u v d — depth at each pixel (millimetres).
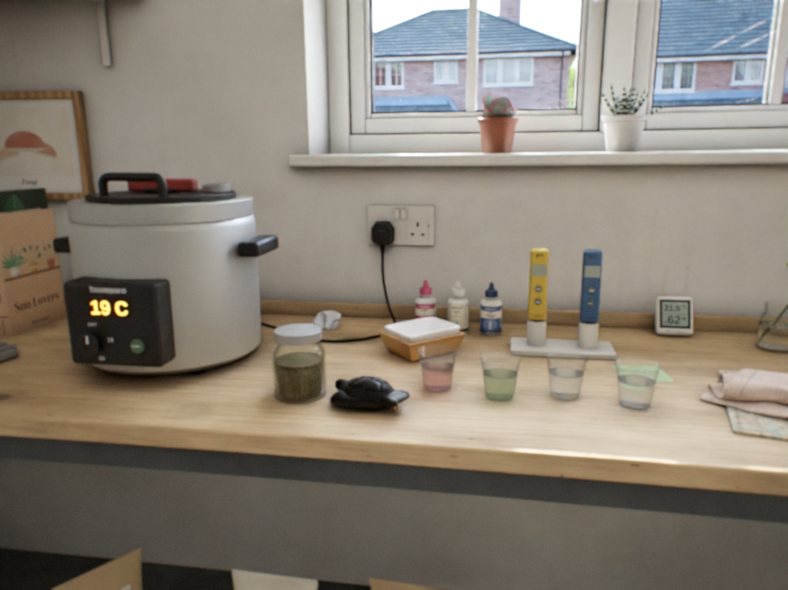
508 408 922
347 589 1537
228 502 1634
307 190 1428
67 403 956
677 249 1319
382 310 1418
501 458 795
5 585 1572
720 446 803
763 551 1420
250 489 1615
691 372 1066
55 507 1730
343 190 1414
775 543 1412
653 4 1390
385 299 1449
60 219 1548
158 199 1000
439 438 828
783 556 1415
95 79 1460
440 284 1420
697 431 845
